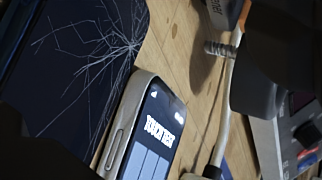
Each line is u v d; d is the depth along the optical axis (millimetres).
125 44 233
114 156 263
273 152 601
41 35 177
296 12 75
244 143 590
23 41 169
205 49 378
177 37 326
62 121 203
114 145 264
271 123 524
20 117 57
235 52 372
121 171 265
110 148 265
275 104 370
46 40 180
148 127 282
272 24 79
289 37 77
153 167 305
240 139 565
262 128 545
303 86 81
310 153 670
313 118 576
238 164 588
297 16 75
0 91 165
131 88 268
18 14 172
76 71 203
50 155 52
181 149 389
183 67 349
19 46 169
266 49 81
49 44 182
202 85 396
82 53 203
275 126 532
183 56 344
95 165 267
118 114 267
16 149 53
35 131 188
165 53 315
